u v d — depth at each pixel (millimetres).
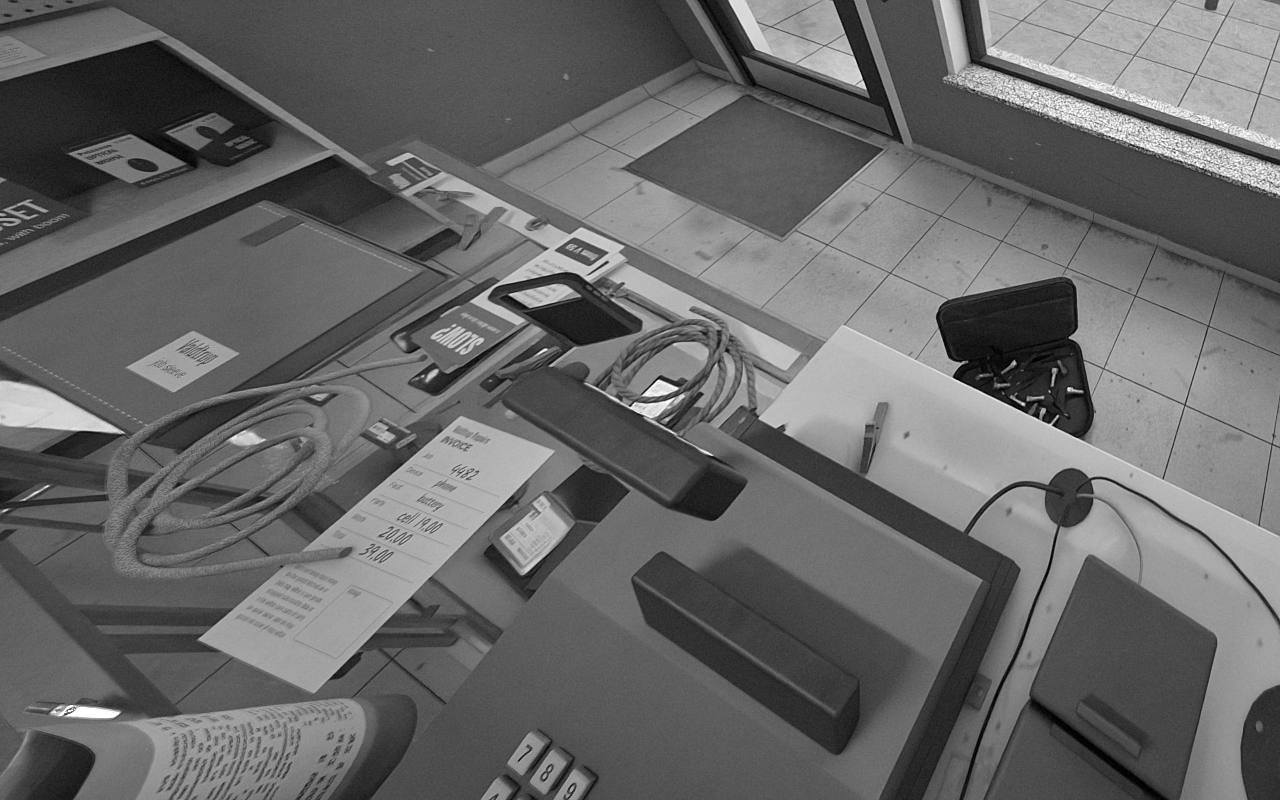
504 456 601
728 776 352
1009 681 512
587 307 654
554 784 347
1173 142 1681
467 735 361
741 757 356
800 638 398
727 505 354
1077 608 460
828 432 654
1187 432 1554
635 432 335
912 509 523
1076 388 1599
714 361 685
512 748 358
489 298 591
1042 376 1615
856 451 642
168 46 1193
